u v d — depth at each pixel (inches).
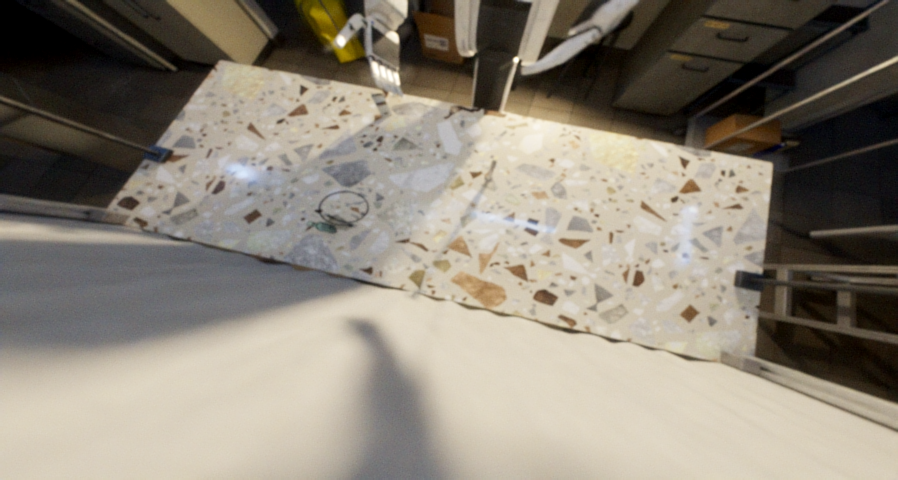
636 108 55.43
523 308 18.25
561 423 6.03
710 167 20.91
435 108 22.41
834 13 40.14
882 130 56.04
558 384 8.42
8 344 4.60
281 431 3.98
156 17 46.52
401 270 18.95
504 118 22.13
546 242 19.43
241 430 3.77
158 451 3.26
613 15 7.52
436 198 20.34
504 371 8.38
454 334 11.02
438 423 4.98
